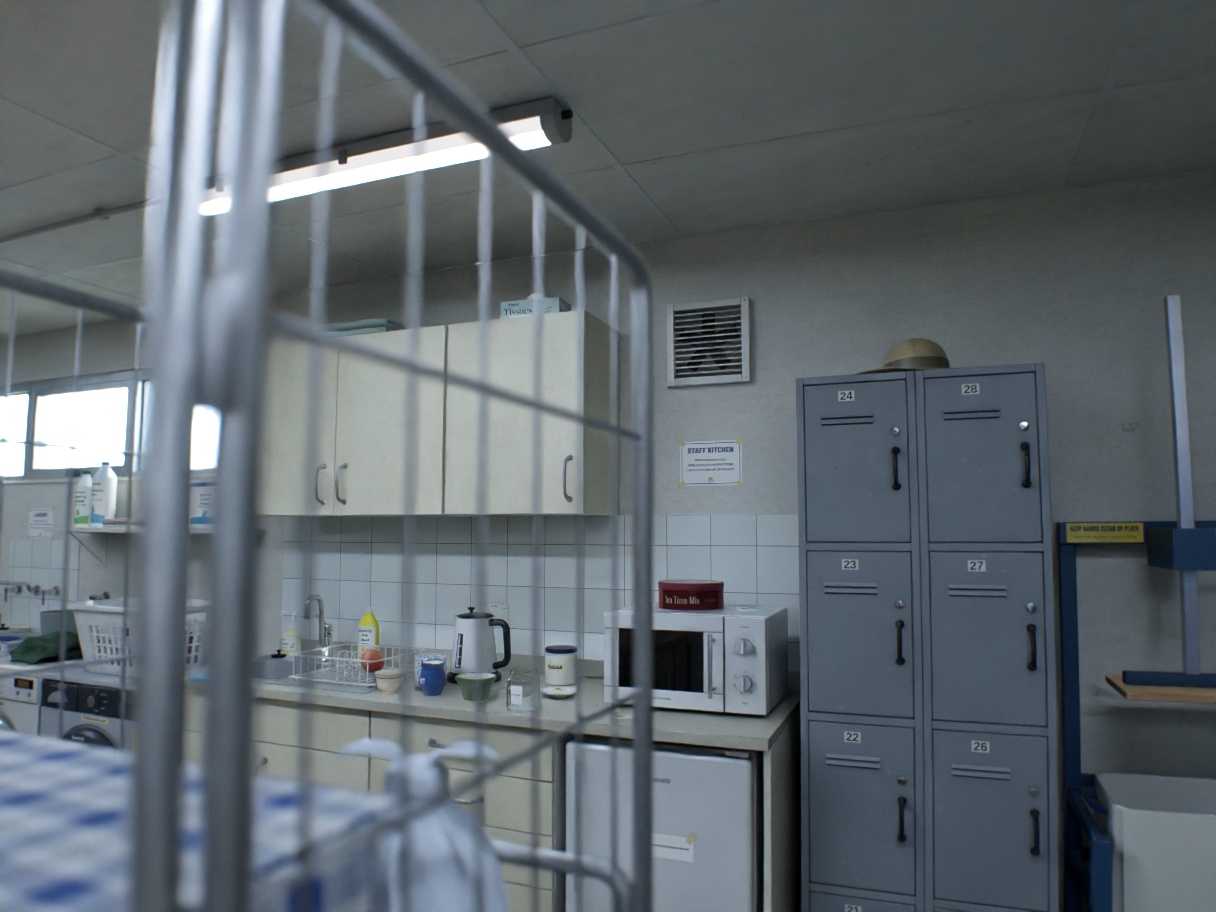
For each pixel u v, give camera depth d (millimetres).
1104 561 2232
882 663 2008
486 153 588
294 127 2001
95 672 2997
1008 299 2378
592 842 2104
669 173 2282
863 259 2545
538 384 654
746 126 2008
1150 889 1747
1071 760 2150
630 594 2739
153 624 317
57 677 2945
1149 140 2028
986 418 1962
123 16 1533
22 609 3911
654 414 2764
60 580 3817
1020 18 1548
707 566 2649
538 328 657
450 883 734
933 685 1960
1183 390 1932
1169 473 2188
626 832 2072
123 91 1808
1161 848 1746
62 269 3067
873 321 2519
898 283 2500
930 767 1947
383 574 3115
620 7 1540
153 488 321
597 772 2114
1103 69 1714
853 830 2000
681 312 2756
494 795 2219
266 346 374
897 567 2013
